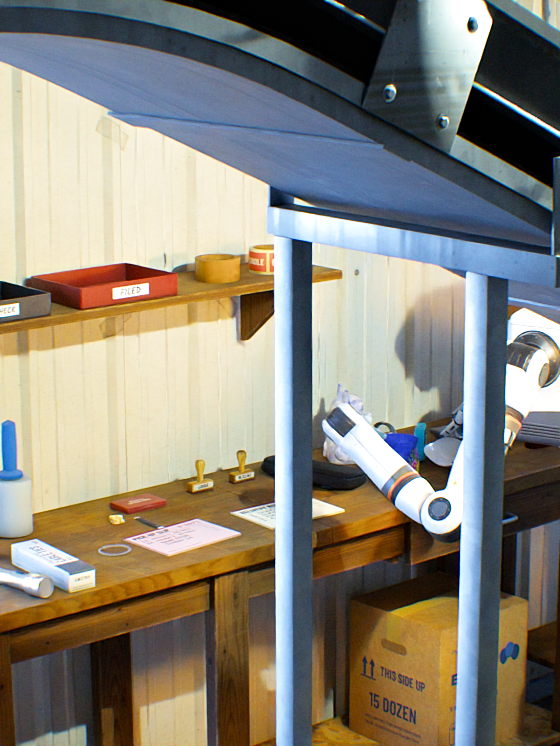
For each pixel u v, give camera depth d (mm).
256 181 4471
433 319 4922
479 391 2162
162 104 2047
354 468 4382
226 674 4003
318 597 4832
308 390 2433
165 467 4444
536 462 4572
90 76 2012
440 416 5006
